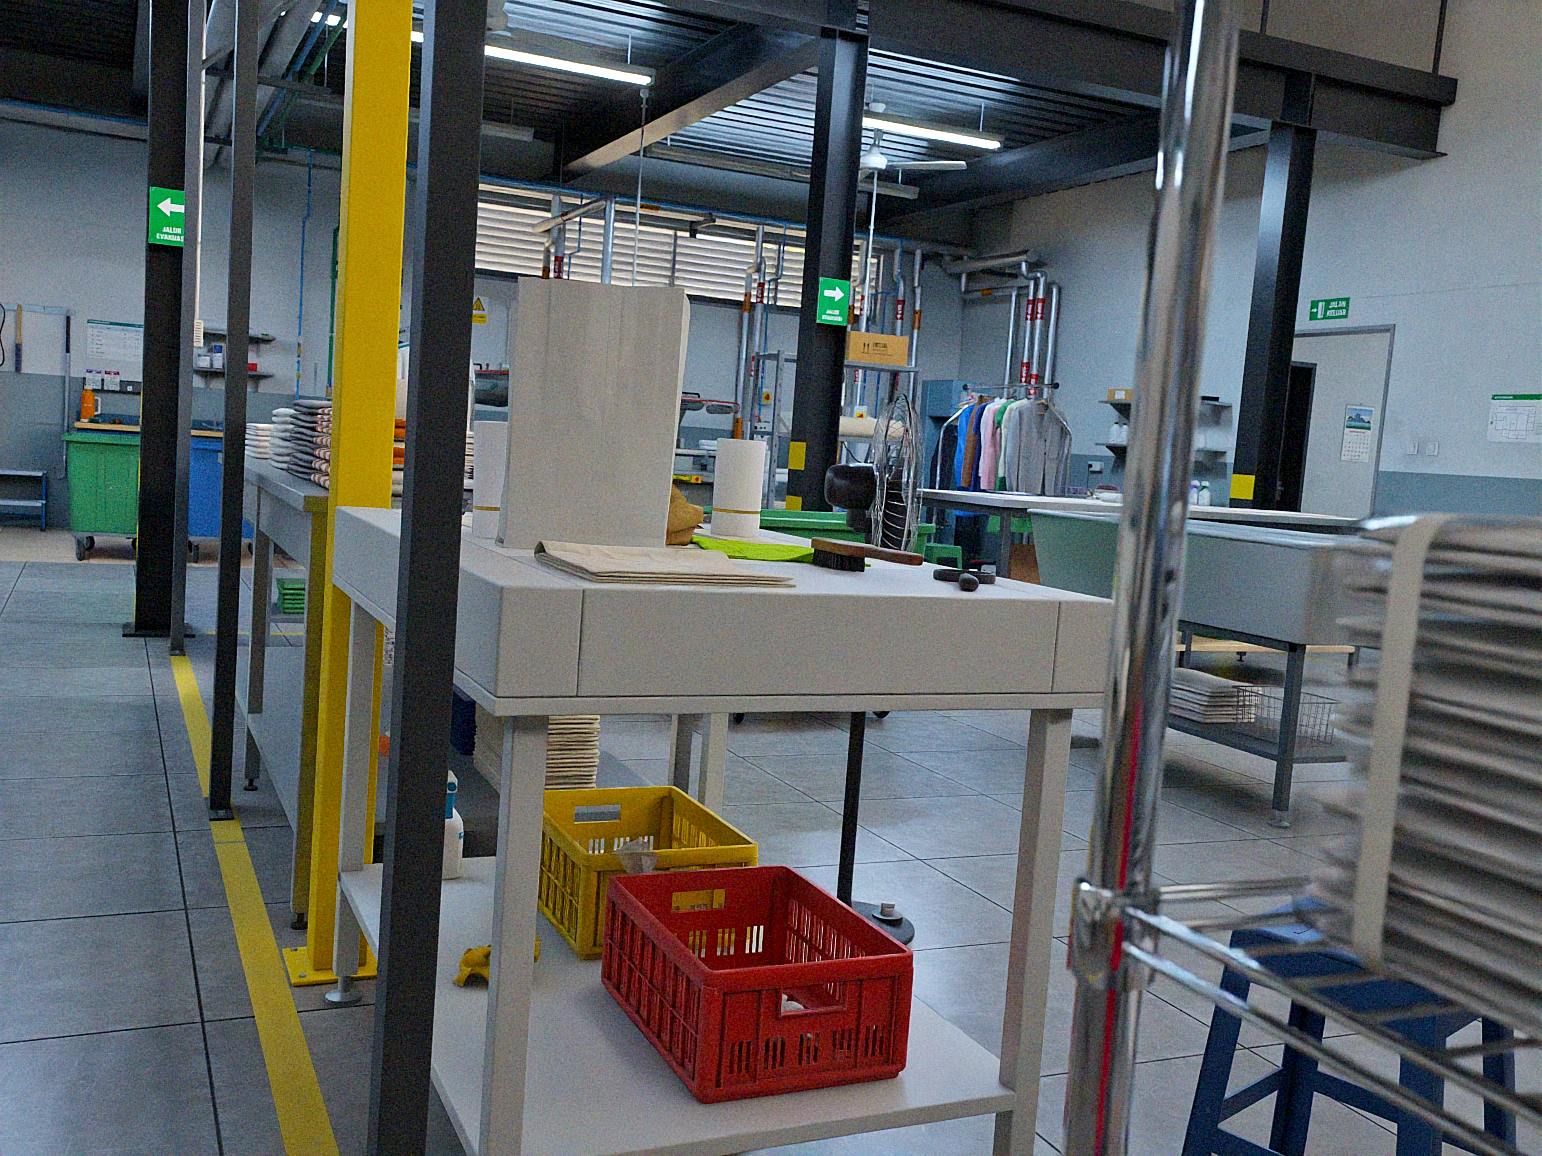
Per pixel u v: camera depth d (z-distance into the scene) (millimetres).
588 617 1522
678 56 9684
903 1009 1870
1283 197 8967
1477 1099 2563
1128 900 545
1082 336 12914
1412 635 464
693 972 1784
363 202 2590
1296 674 4403
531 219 12853
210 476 9438
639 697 1558
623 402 1961
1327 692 7440
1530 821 437
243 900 3103
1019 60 8156
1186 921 528
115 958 2740
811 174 7794
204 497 9446
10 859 3277
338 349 2645
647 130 10379
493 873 2621
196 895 3116
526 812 1549
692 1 7277
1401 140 9418
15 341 11201
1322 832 4426
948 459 13703
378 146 2590
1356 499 12547
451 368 1402
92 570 8774
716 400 12868
